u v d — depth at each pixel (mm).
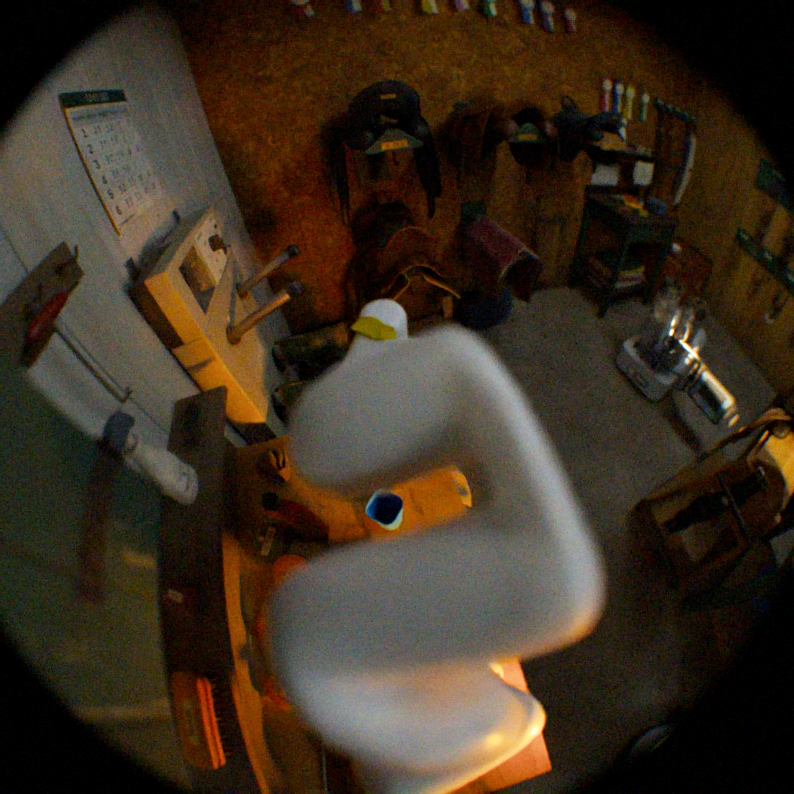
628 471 1348
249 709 351
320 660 104
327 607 118
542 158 1168
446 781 101
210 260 722
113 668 85
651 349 1617
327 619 114
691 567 803
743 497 516
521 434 129
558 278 2319
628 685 660
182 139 770
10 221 180
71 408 306
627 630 850
